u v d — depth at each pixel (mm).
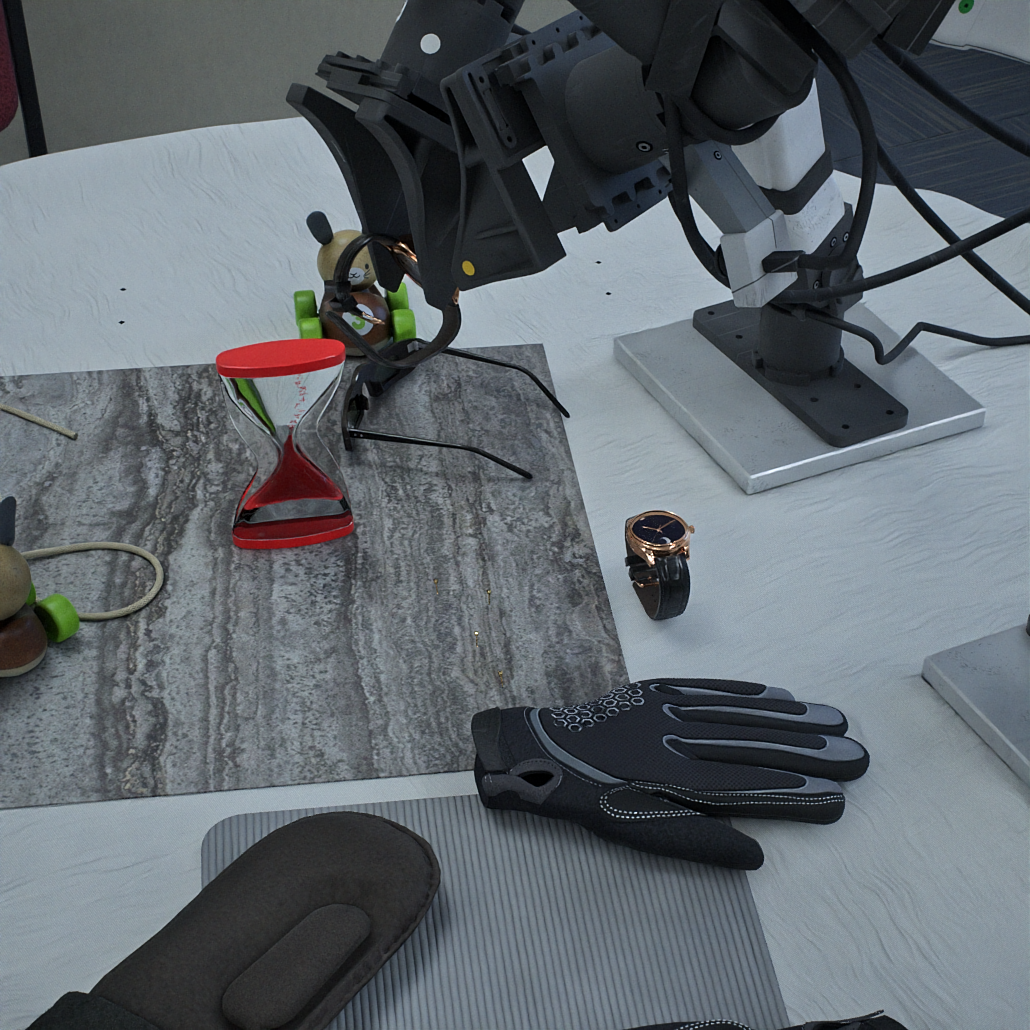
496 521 1451
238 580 1396
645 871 1183
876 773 1255
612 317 1675
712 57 900
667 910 1160
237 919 1110
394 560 1415
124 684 1311
